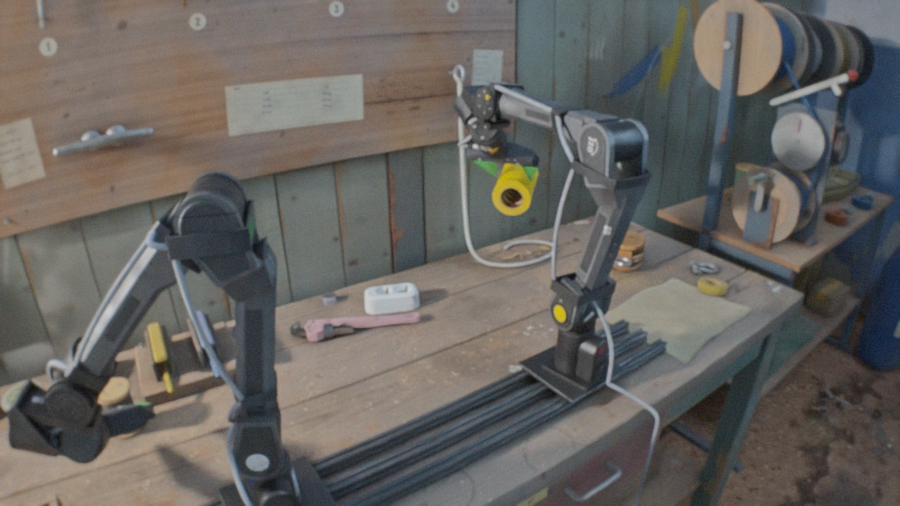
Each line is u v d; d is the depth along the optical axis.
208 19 0.922
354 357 1.022
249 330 0.525
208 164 1.024
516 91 0.892
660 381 0.934
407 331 1.105
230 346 0.997
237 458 0.561
